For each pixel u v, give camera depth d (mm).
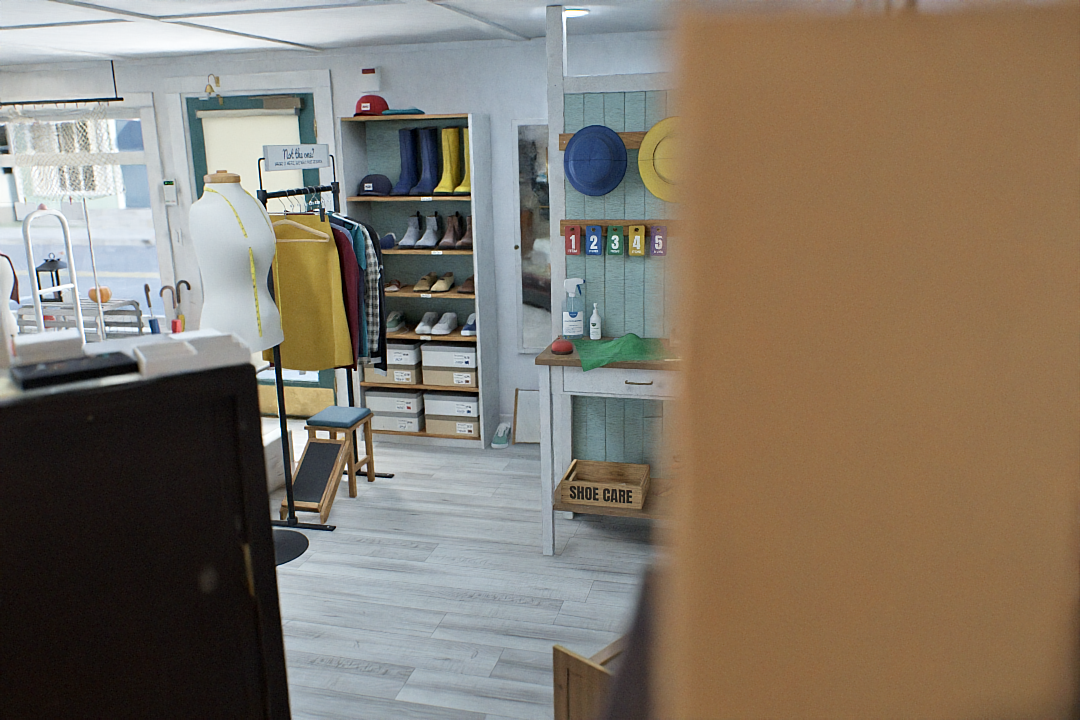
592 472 3920
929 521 330
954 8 289
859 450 331
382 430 5183
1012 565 323
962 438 319
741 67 304
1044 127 289
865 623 346
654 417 3925
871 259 314
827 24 298
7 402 1548
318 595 3442
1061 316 300
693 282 323
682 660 360
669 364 336
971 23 289
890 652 346
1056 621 323
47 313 5412
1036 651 328
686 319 327
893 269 314
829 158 308
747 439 335
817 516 339
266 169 3742
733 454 337
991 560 326
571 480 3846
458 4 3538
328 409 4502
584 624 3193
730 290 322
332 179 5214
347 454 4289
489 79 4857
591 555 3720
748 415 333
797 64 302
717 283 322
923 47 295
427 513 4180
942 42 292
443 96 4946
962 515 325
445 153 4859
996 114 292
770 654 355
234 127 5308
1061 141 288
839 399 327
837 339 322
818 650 352
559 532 3945
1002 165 295
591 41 4653
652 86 3592
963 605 332
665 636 364
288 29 4179
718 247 319
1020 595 325
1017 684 332
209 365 1722
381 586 3501
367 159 5123
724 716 364
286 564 3703
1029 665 329
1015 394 310
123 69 5416
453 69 4895
